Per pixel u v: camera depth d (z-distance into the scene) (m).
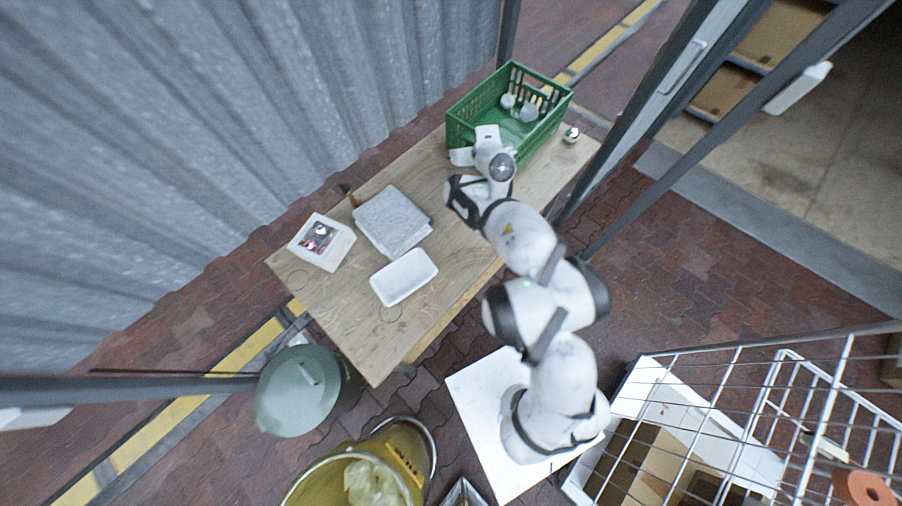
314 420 1.131
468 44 1.114
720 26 1.348
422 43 0.935
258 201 0.846
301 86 0.732
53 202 0.541
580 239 1.959
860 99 2.515
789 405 1.536
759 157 2.244
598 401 0.610
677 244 1.940
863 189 2.112
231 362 1.589
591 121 2.430
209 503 1.370
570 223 2.012
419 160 1.151
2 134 0.446
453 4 0.929
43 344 0.669
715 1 0.791
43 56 0.438
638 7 3.078
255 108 0.685
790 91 0.737
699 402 1.396
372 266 0.958
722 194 2.104
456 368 1.616
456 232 1.012
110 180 0.572
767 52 1.860
